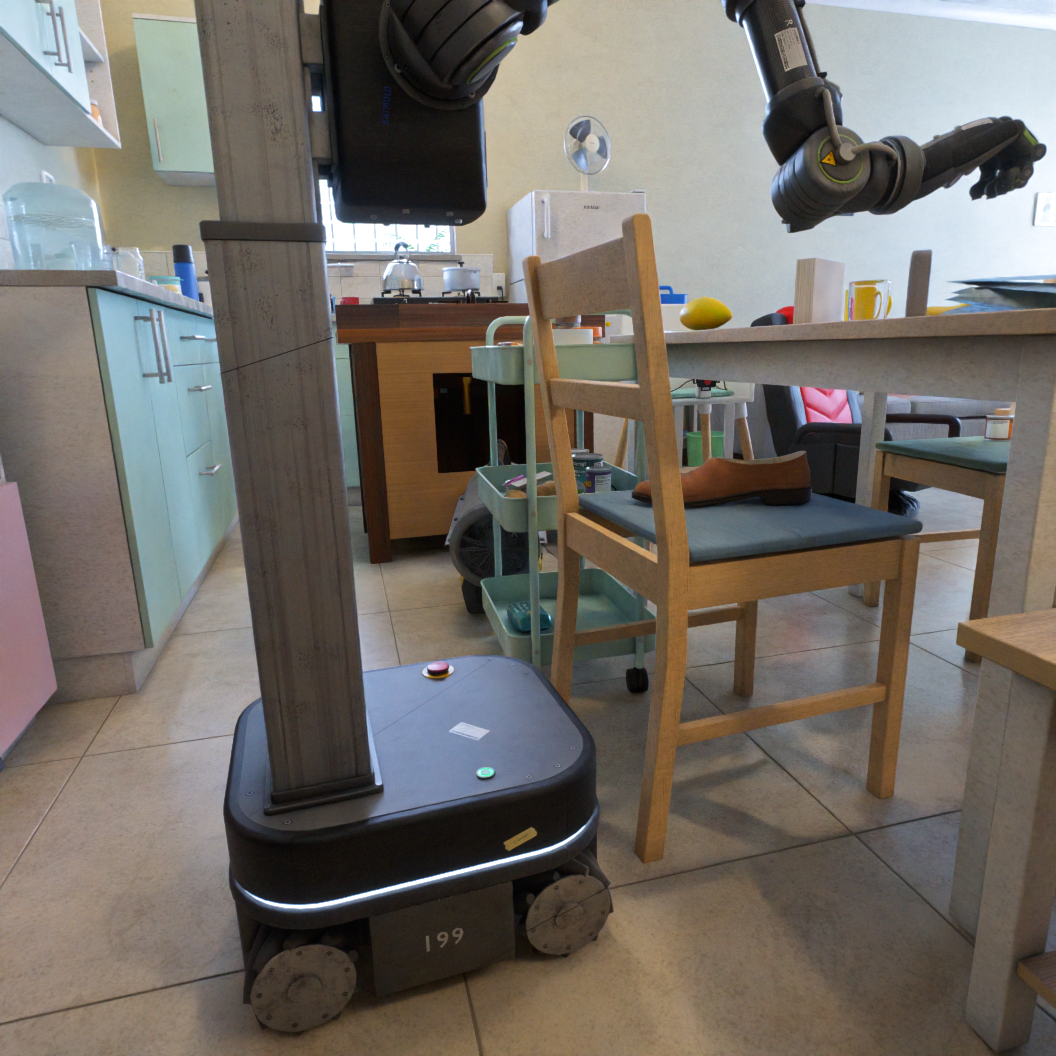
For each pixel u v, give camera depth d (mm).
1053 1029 771
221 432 2701
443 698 1009
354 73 688
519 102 3753
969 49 4347
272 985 756
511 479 1789
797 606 2023
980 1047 753
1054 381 726
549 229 3295
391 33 669
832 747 1316
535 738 900
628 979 844
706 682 1581
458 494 2556
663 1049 759
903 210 4471
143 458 1626
